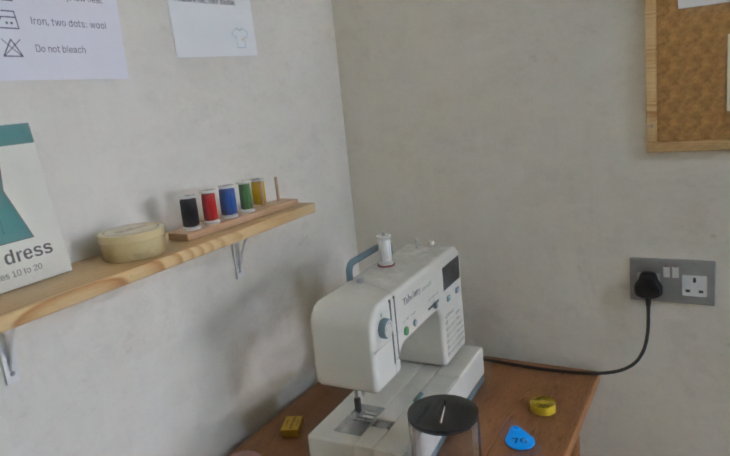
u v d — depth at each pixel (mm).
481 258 1374
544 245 1295
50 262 793
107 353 919
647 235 1189
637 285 1189
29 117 812
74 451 874
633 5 1117
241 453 1106
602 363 1287
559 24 1187
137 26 958
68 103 860
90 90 889
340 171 1467
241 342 1173
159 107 997
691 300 1167
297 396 1330
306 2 1341
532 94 1241
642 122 1151
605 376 1290
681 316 1189
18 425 804
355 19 1404
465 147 1337
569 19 1176
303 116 1336
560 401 1171
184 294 1048
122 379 942
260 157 1215
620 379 1275
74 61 866
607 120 1181
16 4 795
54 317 846
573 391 1202
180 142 1036
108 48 913
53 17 838
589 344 1292
